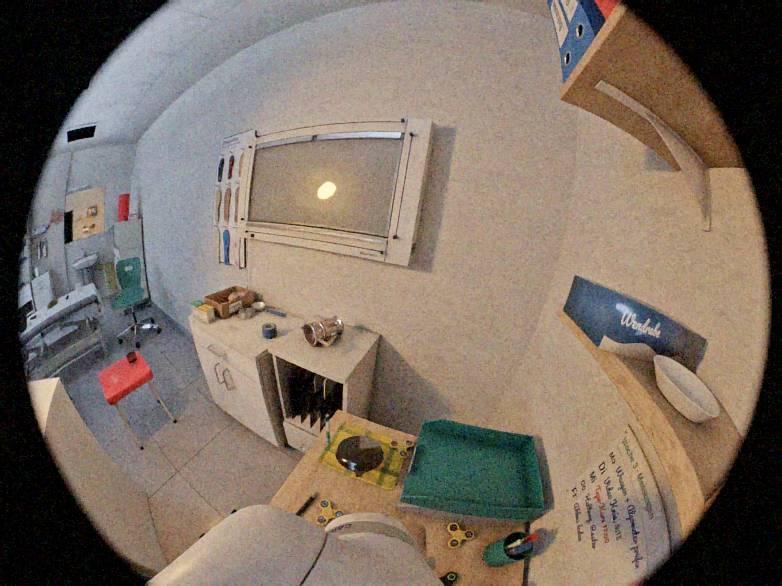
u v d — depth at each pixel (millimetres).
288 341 912
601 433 308
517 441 551
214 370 1019
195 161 1151
